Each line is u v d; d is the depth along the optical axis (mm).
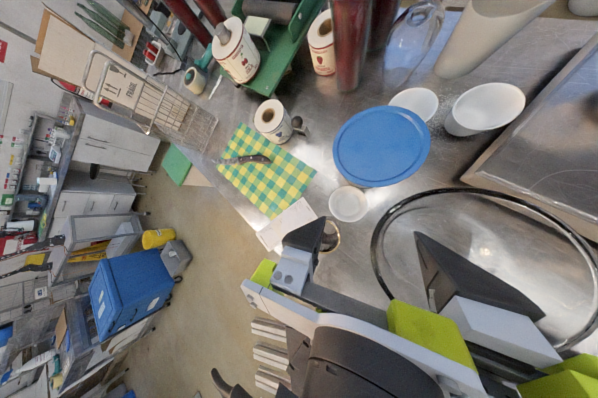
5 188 1776
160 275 1813
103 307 1470
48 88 1664
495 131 280
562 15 795
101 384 2434
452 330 57
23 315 1353
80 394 2196
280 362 397
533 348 53
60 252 1757
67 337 1440
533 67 266
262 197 495
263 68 445
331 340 64
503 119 247
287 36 417
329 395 51
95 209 2163
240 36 361
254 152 525
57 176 1772
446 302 76
